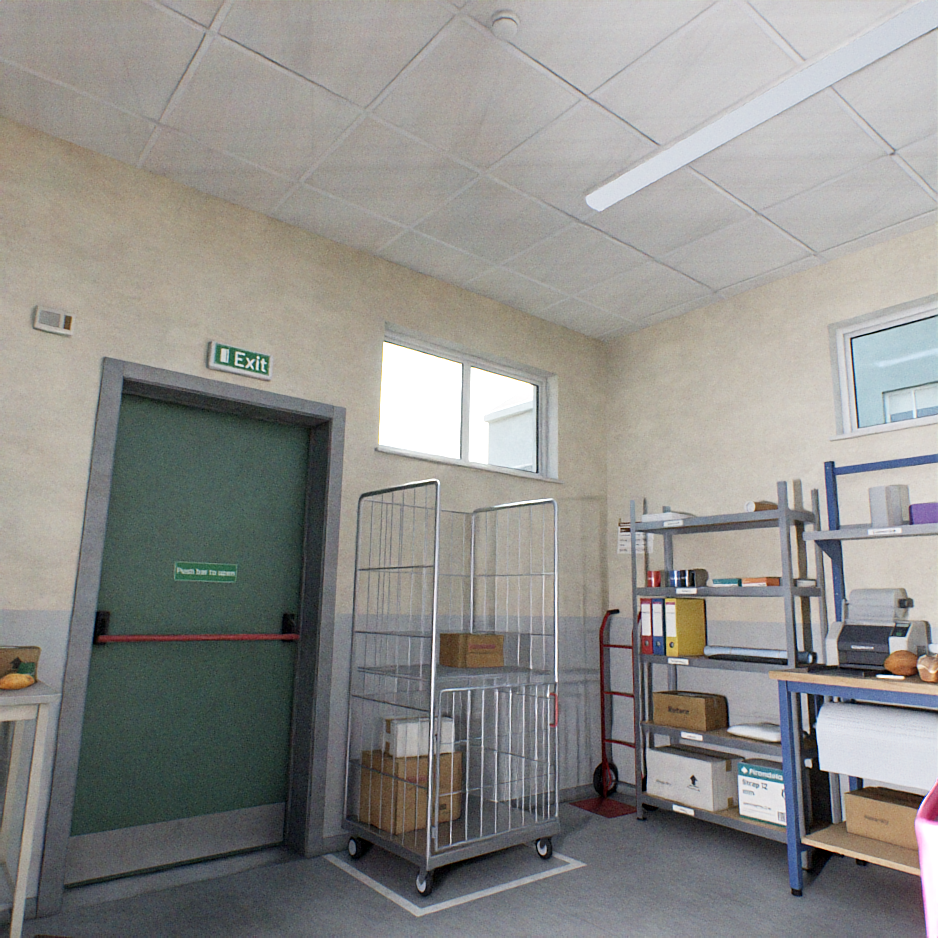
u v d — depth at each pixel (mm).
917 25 2271
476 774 3959
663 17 2347
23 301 2857
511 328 4611
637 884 3051
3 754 2617
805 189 3281
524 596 4368
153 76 2657
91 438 2948
